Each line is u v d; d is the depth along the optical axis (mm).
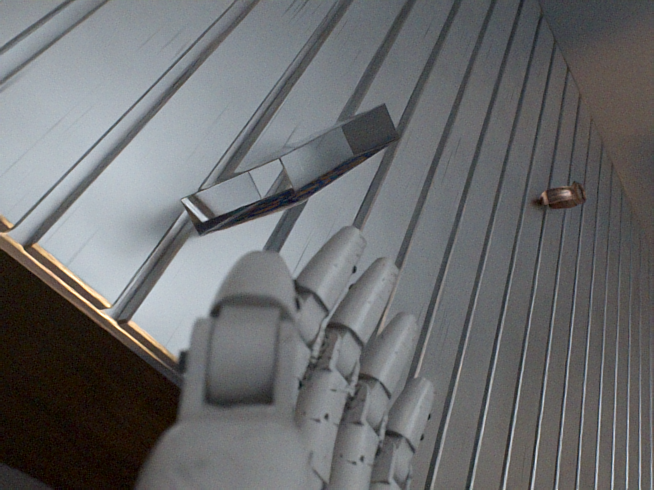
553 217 710
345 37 433
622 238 946
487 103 619
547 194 657
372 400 172
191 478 56
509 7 737
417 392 190
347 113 429
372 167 427
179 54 307
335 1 432
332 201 382
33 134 239
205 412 69
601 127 953
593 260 807
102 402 1046
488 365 505
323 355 162
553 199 653
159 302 269
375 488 168
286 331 76
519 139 672
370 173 423
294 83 377
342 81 419
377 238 414
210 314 85
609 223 909
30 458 939
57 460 969
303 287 159
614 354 790
